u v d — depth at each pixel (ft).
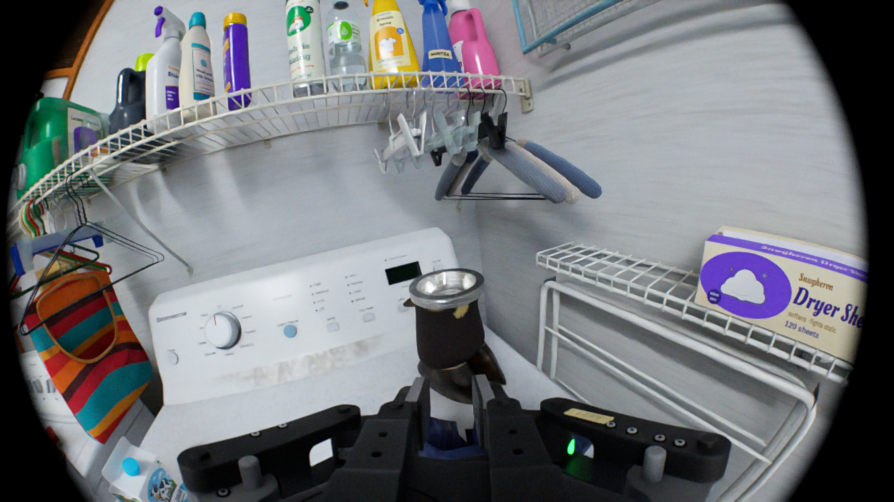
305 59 1.089
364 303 1.533
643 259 1.080
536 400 0.959
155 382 1.669
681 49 0.628
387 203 2.299
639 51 0.800
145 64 0.950
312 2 1.016
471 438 0.777
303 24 1.026
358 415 0.248
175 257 1.551
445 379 1.025
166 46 0.816
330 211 2.122
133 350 1.060
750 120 0.493
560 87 1.293
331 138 1.990
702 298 0.623
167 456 0.646
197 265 1.746
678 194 0.870
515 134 1.796
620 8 0.769
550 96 1.385
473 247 2.742
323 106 1.900
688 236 0.865
